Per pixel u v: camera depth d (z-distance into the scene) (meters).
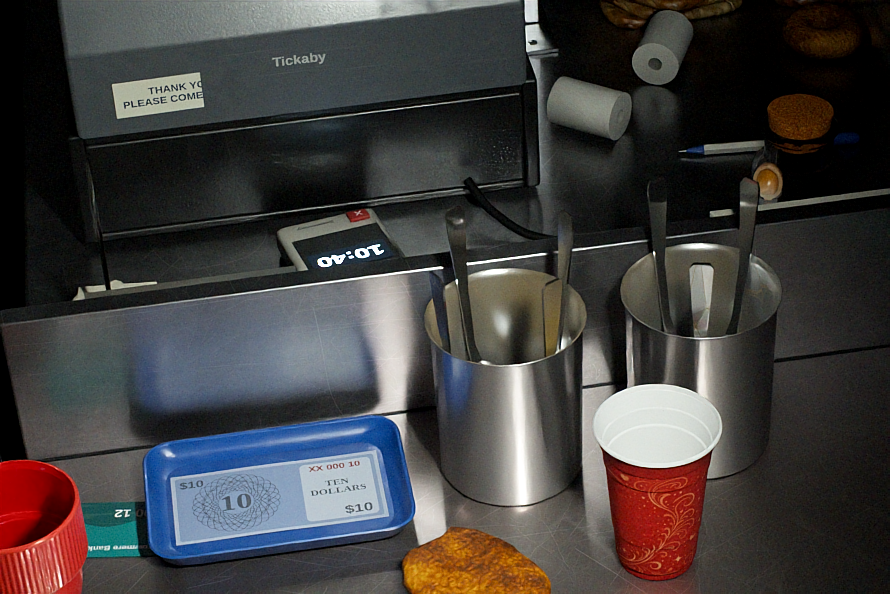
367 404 1.639
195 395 1.612
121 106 1.750
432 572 1.480
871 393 1.636
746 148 1.886
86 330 1.567
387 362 1.620
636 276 1.562
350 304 1.587
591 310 1.620
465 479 1.558
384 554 1.530
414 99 1.792
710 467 1.562
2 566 1.410
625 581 1.498
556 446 1.539
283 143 1.797
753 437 1.563
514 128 1.821
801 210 1.611
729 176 1.864
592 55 2.026
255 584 1.514
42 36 2.104
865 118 1.922
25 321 1.556
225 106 1.765
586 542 1.529
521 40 1.770
